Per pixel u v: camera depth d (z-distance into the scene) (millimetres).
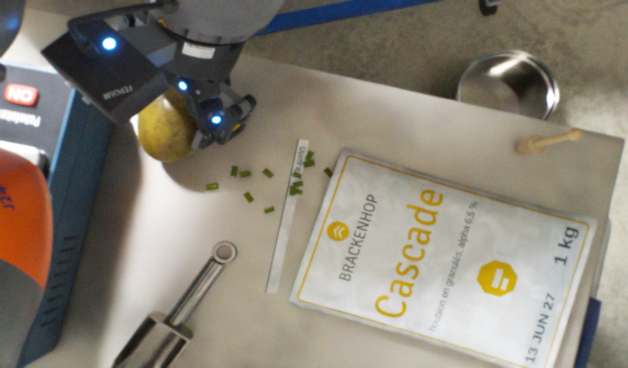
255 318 577
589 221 567
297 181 586
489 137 591
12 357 341
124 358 565
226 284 580
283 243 581
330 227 550
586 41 1497
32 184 329
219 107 499
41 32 600
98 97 356
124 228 584
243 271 581
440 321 537
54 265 520
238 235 583
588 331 660
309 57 1494
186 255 582
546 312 550
